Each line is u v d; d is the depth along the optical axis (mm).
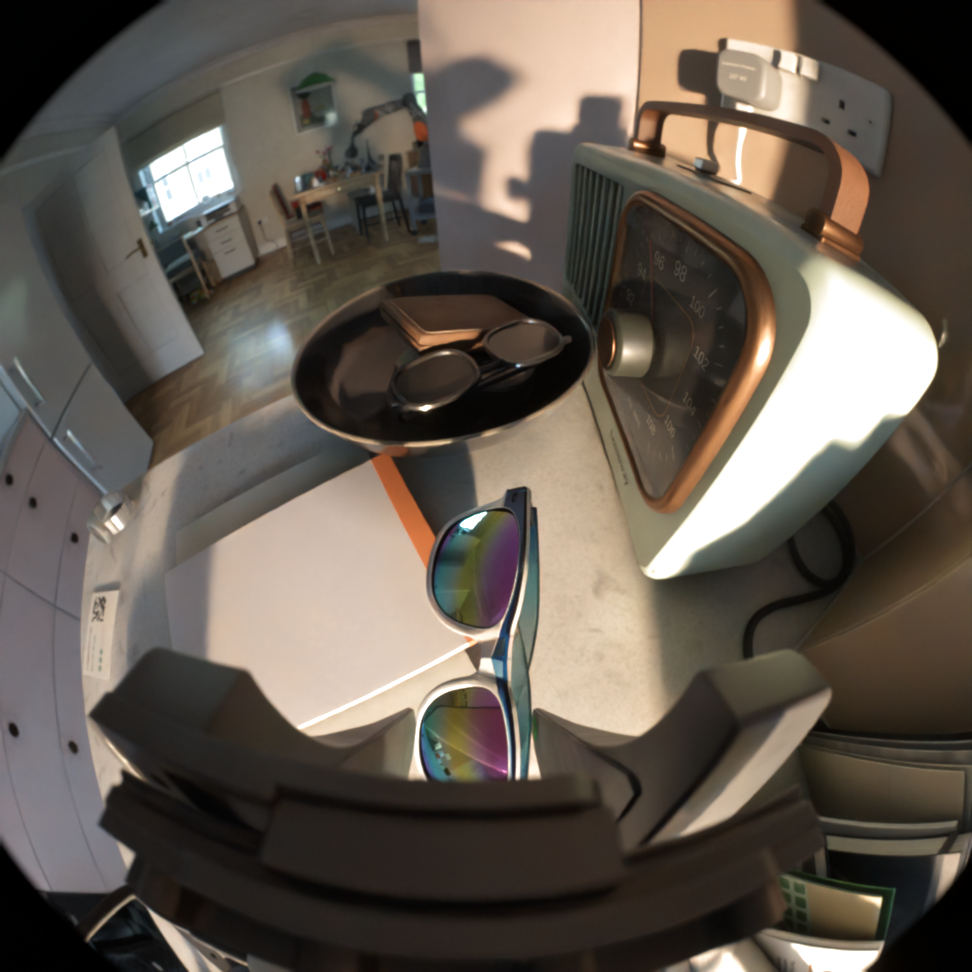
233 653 184
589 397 293
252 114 1793
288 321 2162
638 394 193
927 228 58
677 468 158
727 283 98
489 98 369
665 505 164
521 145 393
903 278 101
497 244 618
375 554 221
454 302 287
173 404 1787
